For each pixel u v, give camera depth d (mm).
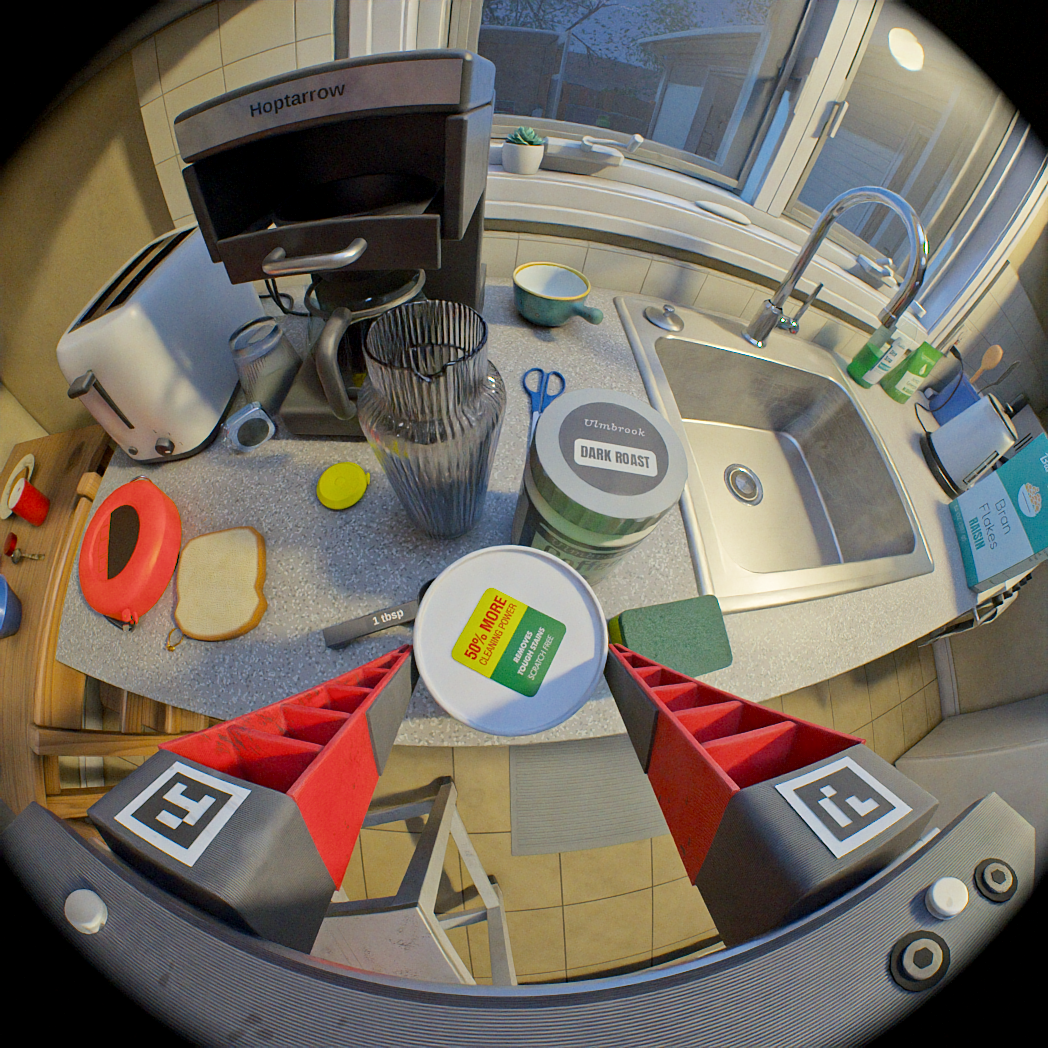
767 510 600
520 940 676
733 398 624
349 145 199
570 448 204
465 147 138
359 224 170
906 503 443
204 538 274
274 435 348
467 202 181
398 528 321
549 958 642
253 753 54
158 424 260
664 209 427
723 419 674
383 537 315
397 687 98
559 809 917
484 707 111
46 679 178
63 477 422
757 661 302
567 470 198
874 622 335
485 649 119
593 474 198
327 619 275
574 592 133
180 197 272
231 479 317
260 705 232
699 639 275
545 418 213
